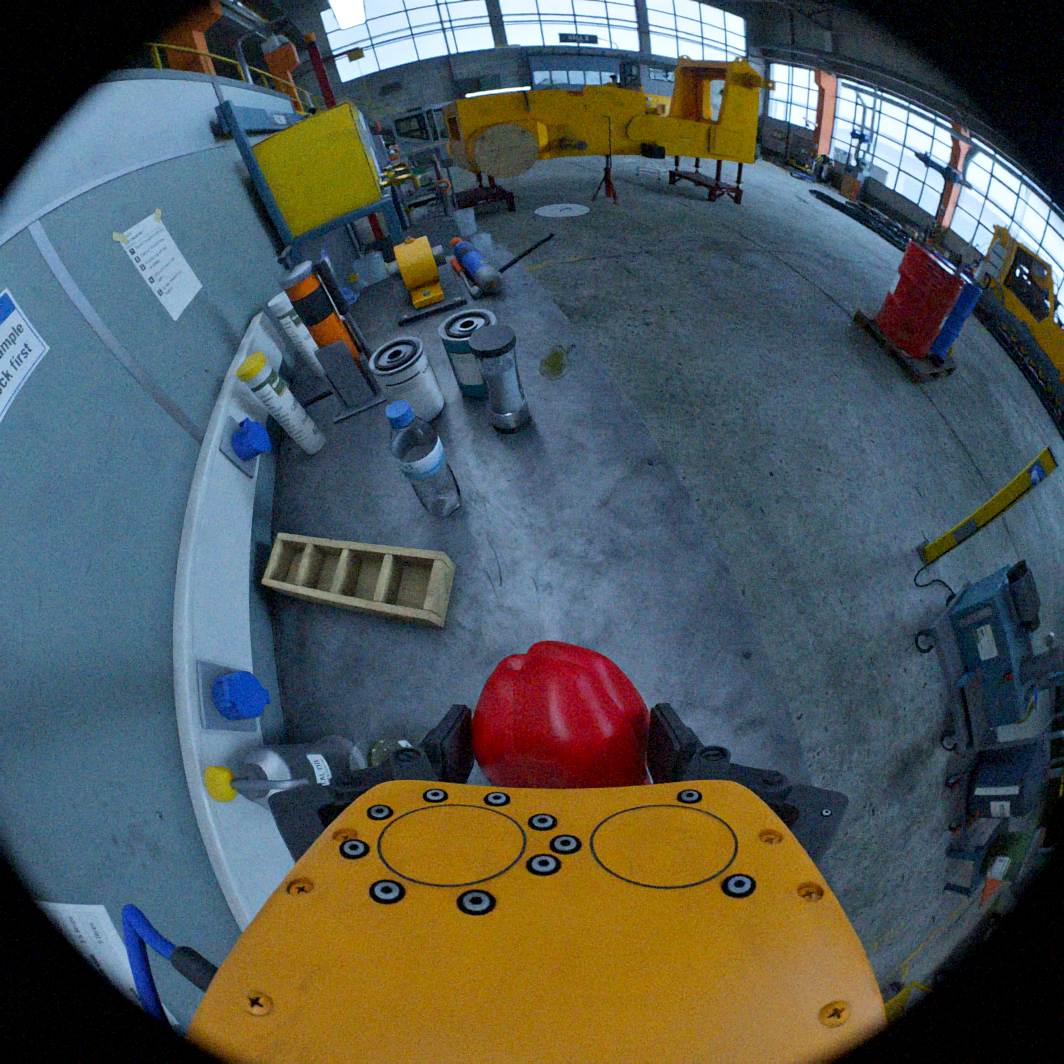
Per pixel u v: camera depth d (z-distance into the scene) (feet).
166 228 0.903
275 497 2.046
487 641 1.530
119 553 0.780
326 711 1.444
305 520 1.929
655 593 1.533
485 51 14.819
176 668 0.886
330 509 1.937
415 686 1.472
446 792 0.234
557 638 1.503
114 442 0.803
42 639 0.342
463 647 1.529
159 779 0.584
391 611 1.445
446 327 1.801
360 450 2.100
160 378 1.092
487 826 0.190
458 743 0.399
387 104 18.811
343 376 2.041
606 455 1.867
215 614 1.148
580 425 1.972
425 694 1.453
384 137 22.670
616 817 0.196
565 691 0.403
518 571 1.653
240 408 1.668
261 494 1.906
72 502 0.571
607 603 1.542
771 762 1.124
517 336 2.398
